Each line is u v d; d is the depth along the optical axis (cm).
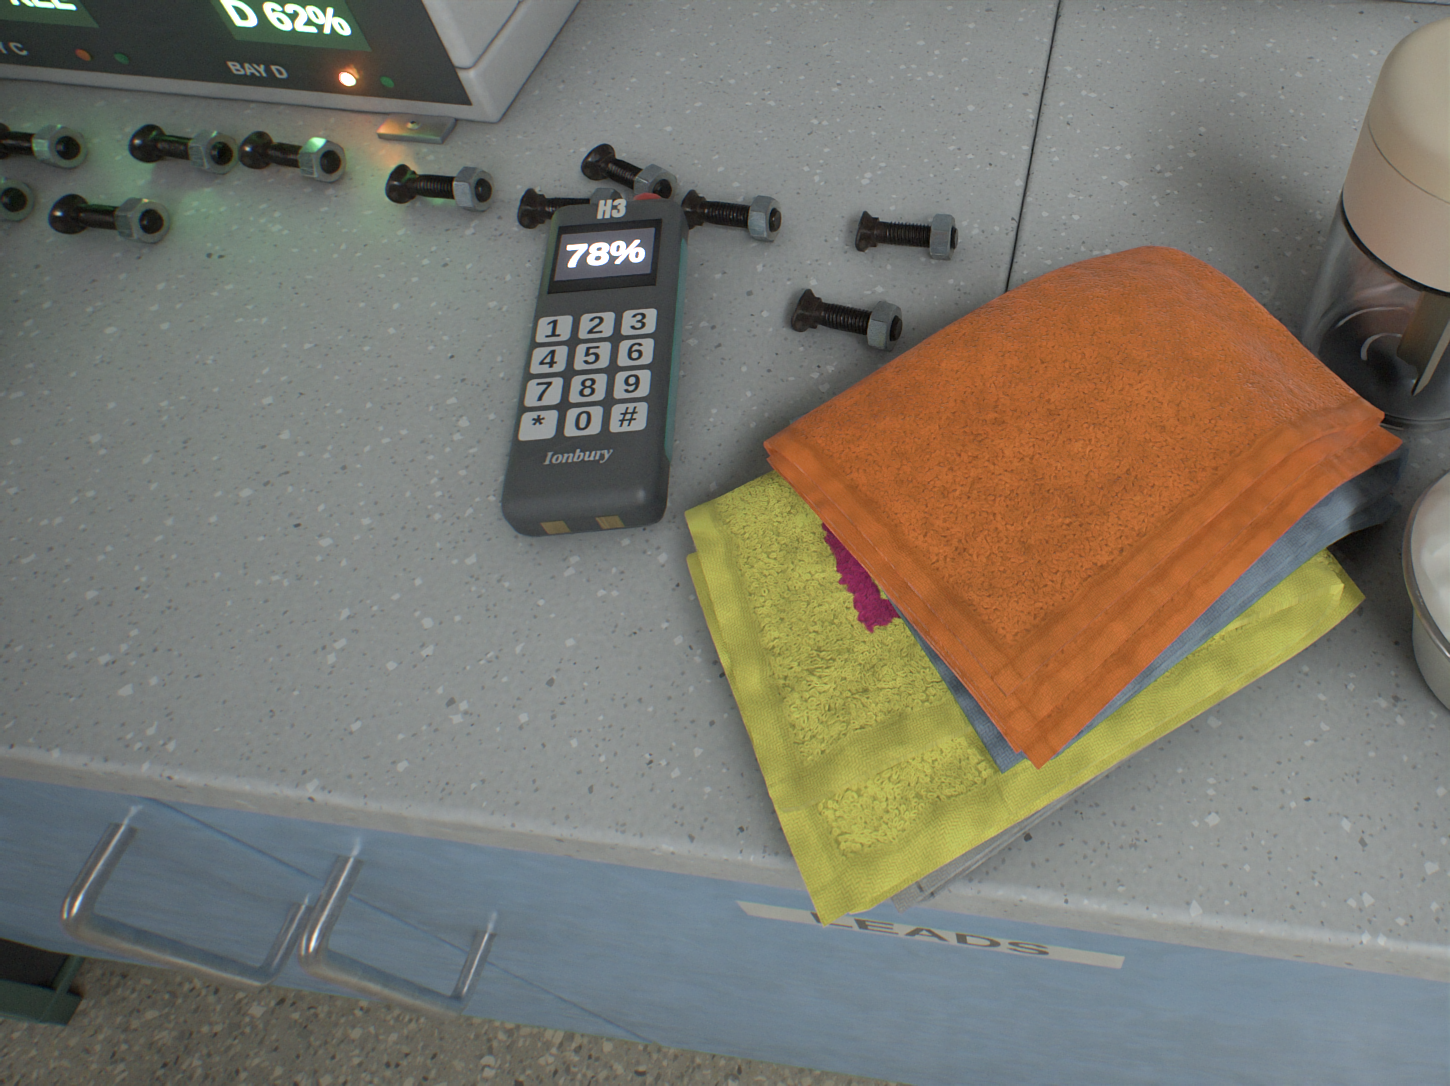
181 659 32.8
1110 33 53.5
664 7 54.6
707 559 31.7
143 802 38.7
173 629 33.5
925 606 28.3
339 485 36.8
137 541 35.4
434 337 40.9
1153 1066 60.7
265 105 49.5
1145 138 48.5
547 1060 101.6
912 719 28.6
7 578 34.5
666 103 49.8
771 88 50.6
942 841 27.4
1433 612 28.1
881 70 51.5
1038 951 38.9
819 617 30.4
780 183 46.5
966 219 45.1
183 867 49.2
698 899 39.6
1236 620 30.5
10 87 50.2
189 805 38.0
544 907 45.2
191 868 49.1
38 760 31.1
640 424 35.5
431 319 41.5
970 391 32.4
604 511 34.3
